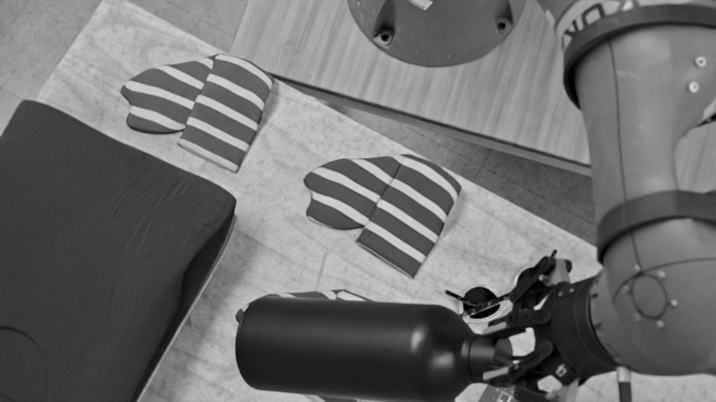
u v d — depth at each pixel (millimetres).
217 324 1576
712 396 1543
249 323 1265
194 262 1537
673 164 866
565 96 1734
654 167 869
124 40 1688
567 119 1725
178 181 1546
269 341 1246
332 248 1602
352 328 1207
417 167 1604
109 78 1673
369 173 1621
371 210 1607
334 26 1769
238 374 1558
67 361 1506
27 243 1540
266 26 1771
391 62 1752
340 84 1744
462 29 1692
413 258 1589
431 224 1597
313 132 1647
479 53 1743
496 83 1741
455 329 1182
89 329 1512
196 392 1552
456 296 1564
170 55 1681
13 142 1562
